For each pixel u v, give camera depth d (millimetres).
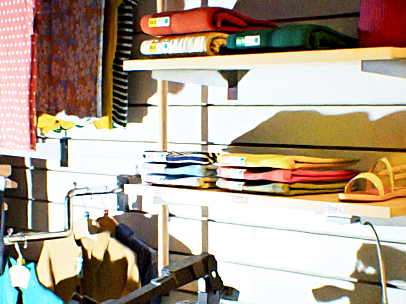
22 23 2954
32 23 2905
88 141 3367
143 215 3179
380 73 2232
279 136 2747
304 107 2678
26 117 2958
